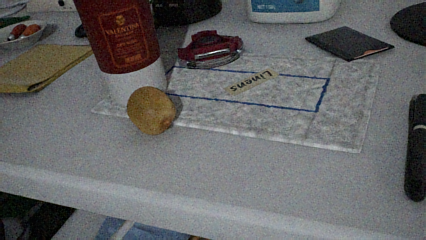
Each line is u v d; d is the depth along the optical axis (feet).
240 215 1.032
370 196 1.010
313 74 1.545
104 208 1.253
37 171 1.319
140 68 1.460
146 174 1.216
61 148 1.406
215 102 1.482
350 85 1.437
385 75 1.483
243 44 1.915
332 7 1.964
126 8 1.330
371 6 2.069
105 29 1.351
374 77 1.458
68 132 1.489
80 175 1.262
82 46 2.199
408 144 1.149
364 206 0.986
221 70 1.691
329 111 1.323
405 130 1.203
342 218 0.966
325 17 1.966
